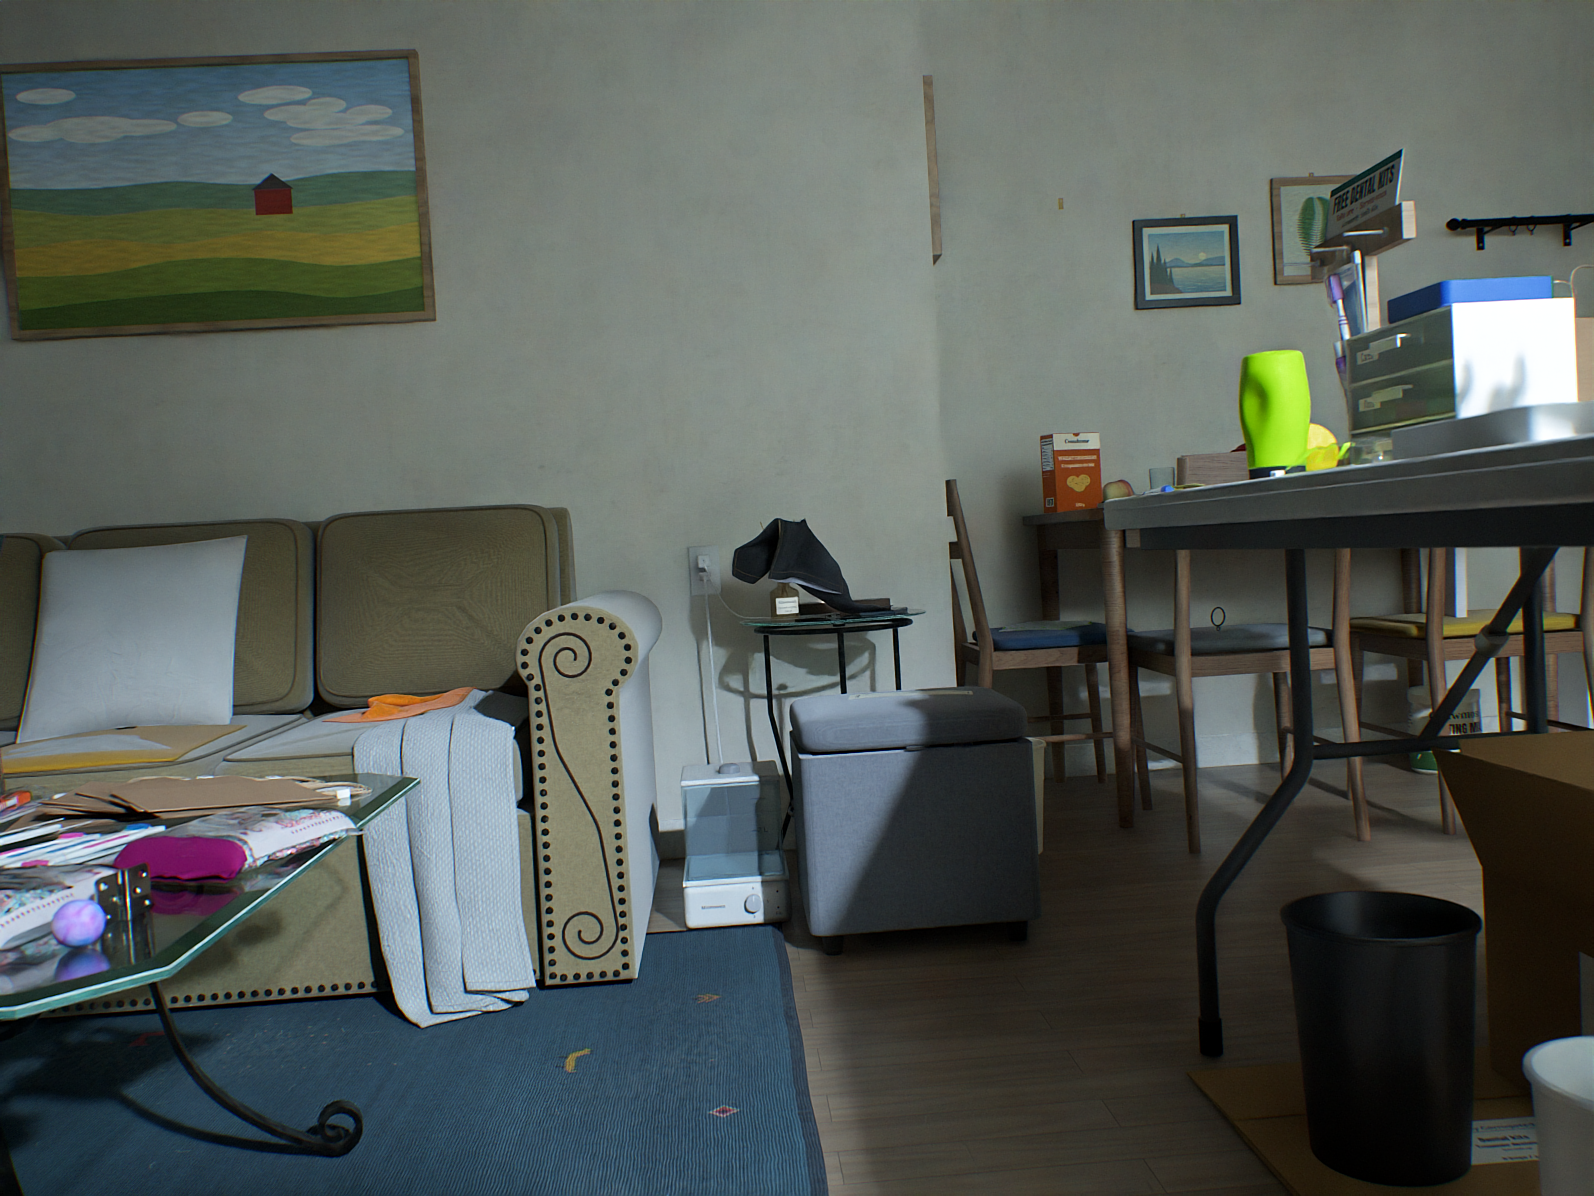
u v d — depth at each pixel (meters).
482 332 3.122
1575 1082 1.173
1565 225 3.978
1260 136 3.919
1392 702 3.992
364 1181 1.568
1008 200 3.880
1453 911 1.492
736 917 2.548
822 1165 1.528
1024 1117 1.650
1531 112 3.966
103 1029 2.164
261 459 3.099
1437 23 3.941
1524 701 4.016
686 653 3.171
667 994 2.168
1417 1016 1.384
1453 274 3.966
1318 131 3.929
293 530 2.841
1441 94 3.948
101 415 3.075
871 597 3.194
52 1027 2.189
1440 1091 1.394
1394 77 3.938
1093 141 3.890
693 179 3.141
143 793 1.589
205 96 3.046
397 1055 1.970
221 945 2.196
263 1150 1.669
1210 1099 1.670
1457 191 3.959
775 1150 1.573
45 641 2.630
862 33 3.155
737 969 2.264
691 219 3.143
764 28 3.141
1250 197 3.922
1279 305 3.937
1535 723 1.825
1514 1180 1.403
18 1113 1.835
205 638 2.635
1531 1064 1.127
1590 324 1.849
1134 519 1.765
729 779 2.547
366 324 3.101
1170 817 3.300
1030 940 2.368
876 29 3.157
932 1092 1.741
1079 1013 1.995
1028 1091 1.727
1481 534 1.041
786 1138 1.603
